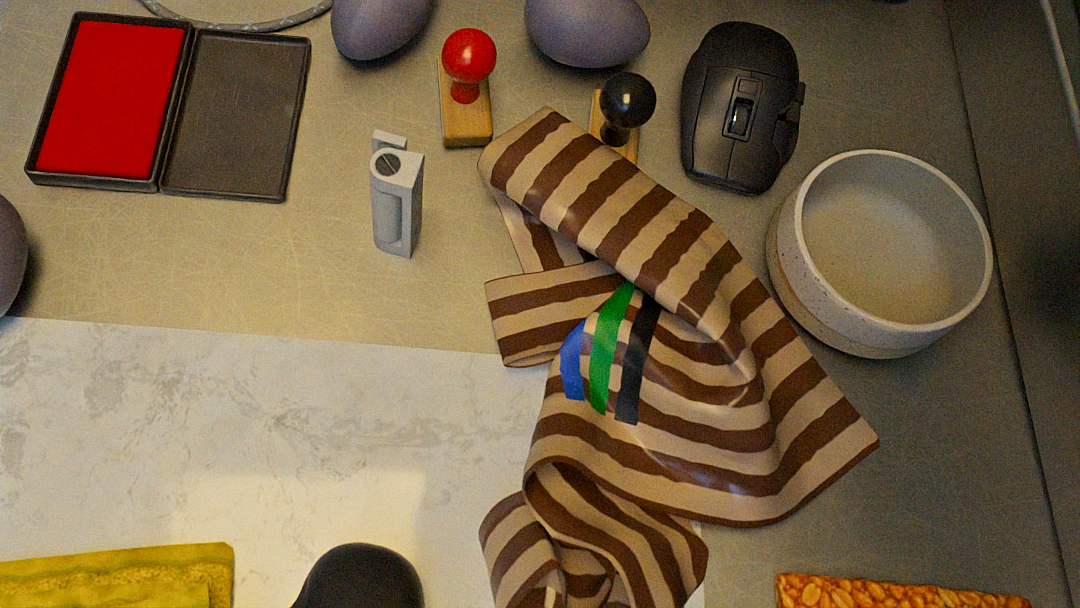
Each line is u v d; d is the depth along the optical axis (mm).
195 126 632
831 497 549
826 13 705
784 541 537
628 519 504
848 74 681
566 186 575
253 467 539
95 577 500
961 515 549
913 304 595
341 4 632
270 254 597
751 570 530
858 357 587
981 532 546
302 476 538
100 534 520
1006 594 522
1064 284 553
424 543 526
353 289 590
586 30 627
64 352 563
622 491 515
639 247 550
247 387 559
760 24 697
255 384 560
